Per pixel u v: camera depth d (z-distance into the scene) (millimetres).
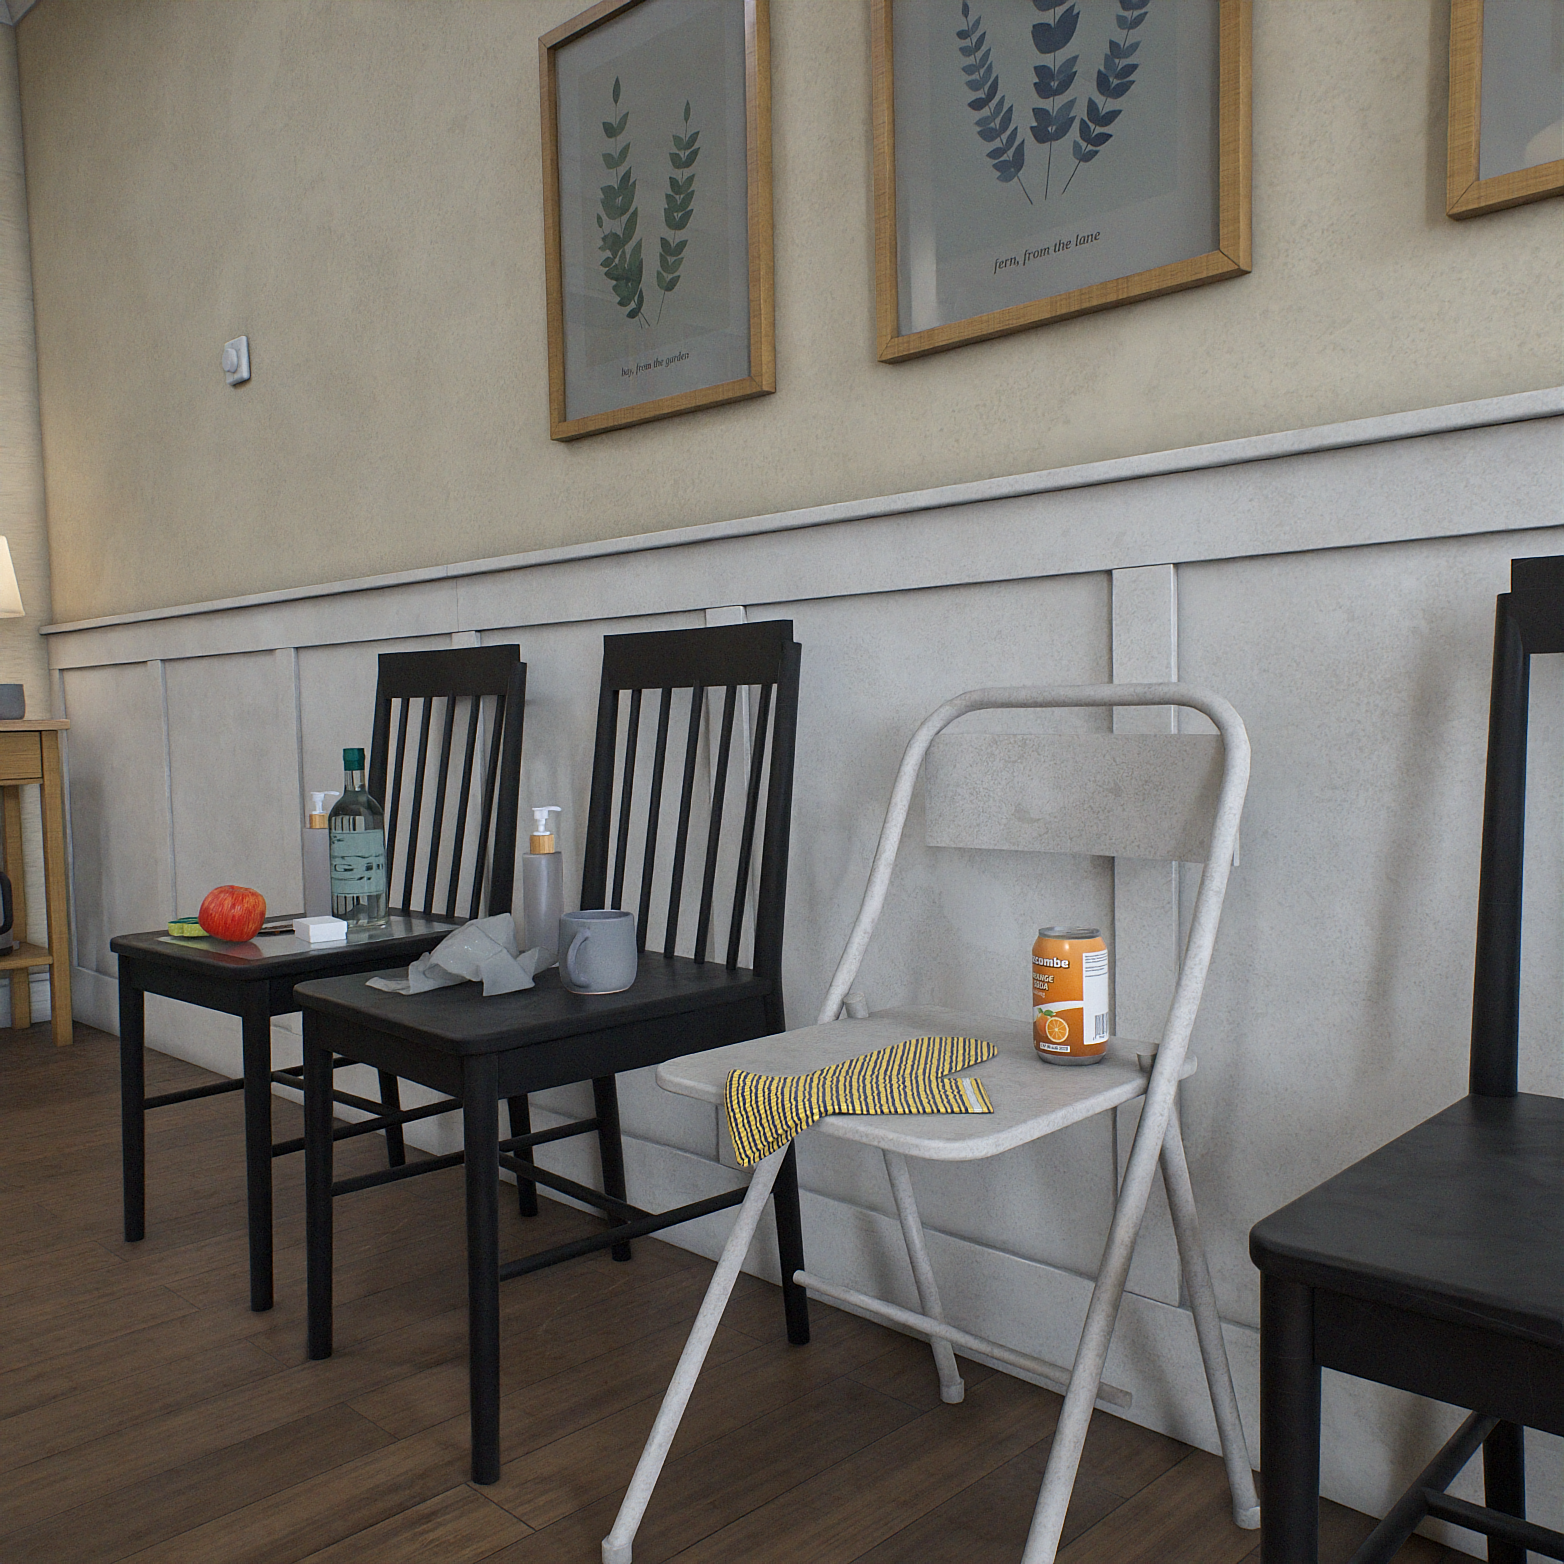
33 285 3721
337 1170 2476
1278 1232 864
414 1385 1680
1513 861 1150
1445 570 1290
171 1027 3339
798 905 1889
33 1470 1519
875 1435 1540
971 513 1639
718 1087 1218
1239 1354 1463
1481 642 1272
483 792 2390
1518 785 1154
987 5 1593
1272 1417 866
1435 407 1261
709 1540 1355
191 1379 1712
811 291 1816
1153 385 1487
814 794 1857
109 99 3310
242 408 2943
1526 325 1237
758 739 1766
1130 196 1482
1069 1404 1115
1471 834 1287
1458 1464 1083
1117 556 1509
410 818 2568
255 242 2859
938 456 1688
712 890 1811
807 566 1826
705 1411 1600
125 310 3324
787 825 1716
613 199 2062
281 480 2844
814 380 1821
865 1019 1466
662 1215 1622
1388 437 1292
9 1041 3551
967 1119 1108
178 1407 1644
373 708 2637
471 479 2377
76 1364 1762
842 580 1785
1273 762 1413
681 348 1979
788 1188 1736
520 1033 1464
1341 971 1377
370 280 2563
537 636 2266
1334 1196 924
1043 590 1591
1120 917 1532
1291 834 1404
